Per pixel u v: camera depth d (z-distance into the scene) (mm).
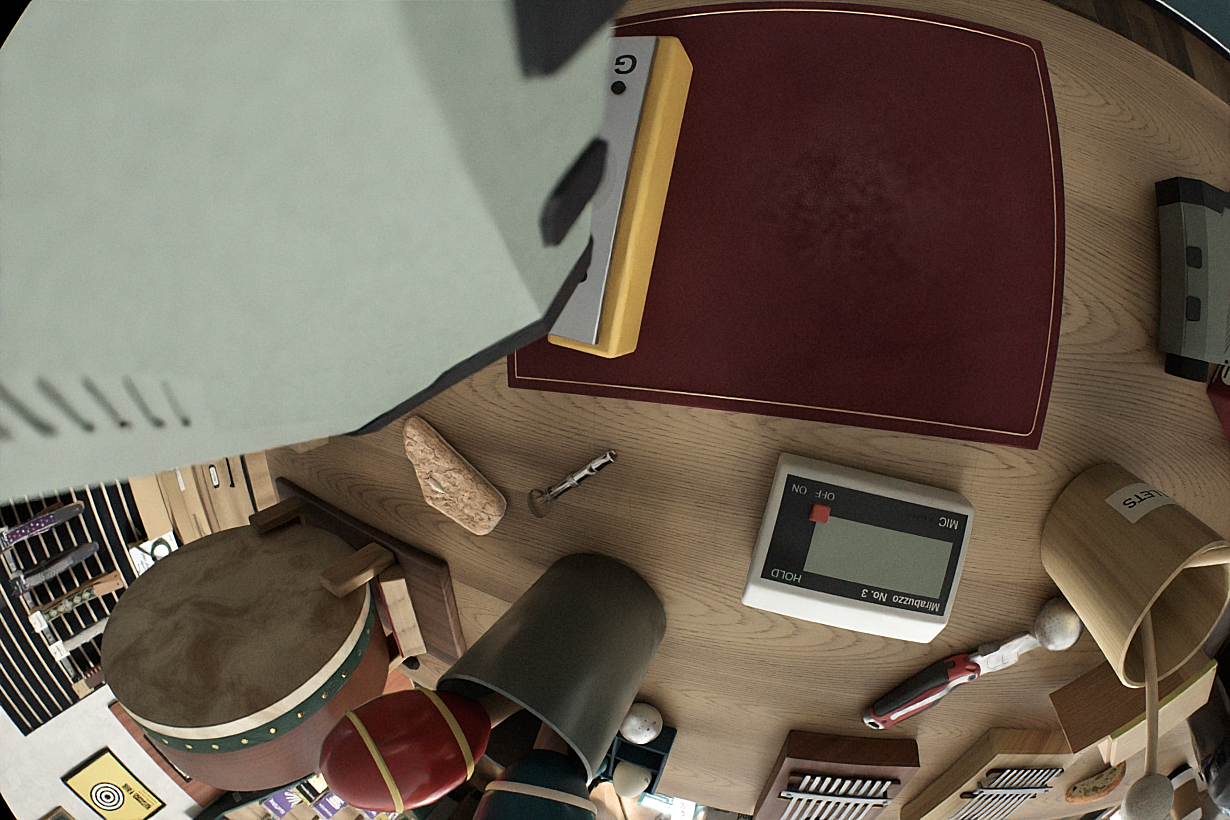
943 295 200
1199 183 74
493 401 330
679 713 356
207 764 163
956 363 207
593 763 195
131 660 169
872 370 227
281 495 520
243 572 347
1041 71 128
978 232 182
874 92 180
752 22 189
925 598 200
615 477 309
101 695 571
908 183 190
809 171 209
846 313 224
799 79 193
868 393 231
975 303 194
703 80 212
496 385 325
